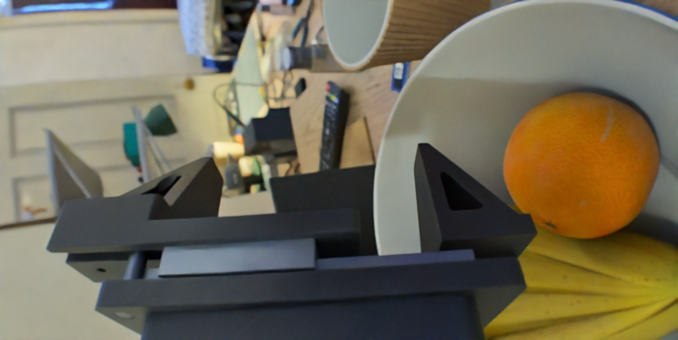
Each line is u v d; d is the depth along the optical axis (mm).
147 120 1377
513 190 186
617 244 181
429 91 232
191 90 2109
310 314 84
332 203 393
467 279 84
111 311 85
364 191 414
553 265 209
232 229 94
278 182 381
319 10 841
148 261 101
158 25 4140
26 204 1668
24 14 3680
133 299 83
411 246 290
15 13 3634
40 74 3533
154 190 122
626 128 151
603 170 150
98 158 1844
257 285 85
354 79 482
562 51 177
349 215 95
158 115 1374
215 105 2157
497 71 211
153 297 84
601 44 156
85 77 3729
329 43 288
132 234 94
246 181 1410
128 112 1949
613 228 164
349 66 265
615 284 175
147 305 83
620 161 149
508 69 207
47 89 1783
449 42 190
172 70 4139
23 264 521
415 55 260
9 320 499
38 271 530
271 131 848
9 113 1688
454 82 225
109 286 86
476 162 267
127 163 1901
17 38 3463
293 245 93
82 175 892
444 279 84
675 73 136
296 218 95
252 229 94
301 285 84
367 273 86
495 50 195
